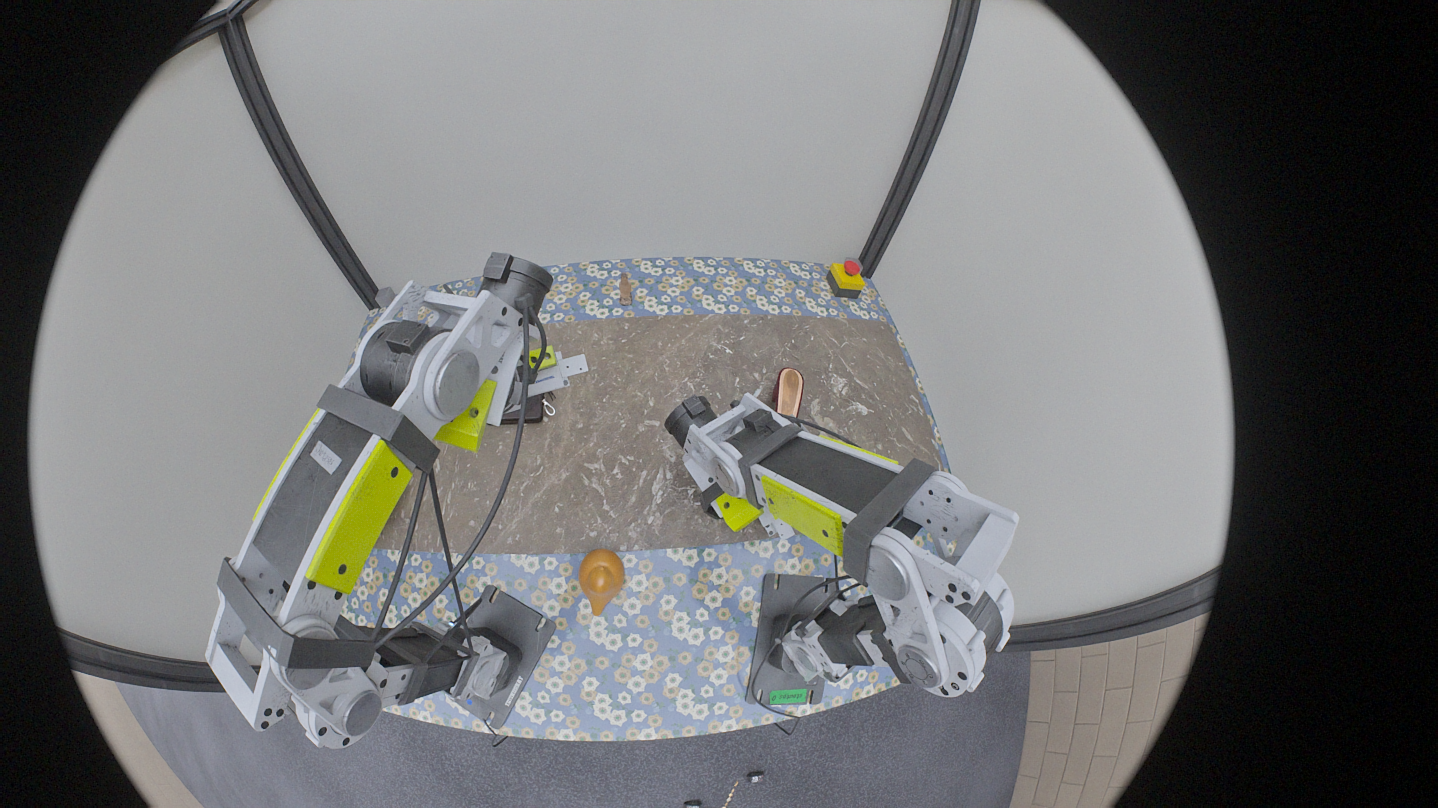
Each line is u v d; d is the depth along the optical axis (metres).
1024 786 0.582
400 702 0.224
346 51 0.252
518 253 0.797
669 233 0.776
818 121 0.487
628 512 0.603
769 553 0.570
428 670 0.260
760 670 0.487
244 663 0.111
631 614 0.541
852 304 0.783
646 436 0.654
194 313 0.286
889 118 0.436
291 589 0.127
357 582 0.556
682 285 0.801
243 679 0.098
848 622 0.308
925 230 0.565
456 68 0.370
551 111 0.490
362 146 0.453
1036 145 0.194
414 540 0.587
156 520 0.215
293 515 0.149
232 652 0.109
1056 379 0.315
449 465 0.642
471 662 0.327
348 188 0.527
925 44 0.246
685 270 0.822
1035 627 0.304
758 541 0.579
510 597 0.544
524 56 0.379
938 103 0.338
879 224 0.682
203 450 0.331
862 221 0.699
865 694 0.459
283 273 0.493
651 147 0.576
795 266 0.833
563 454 0.645
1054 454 0.330
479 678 0.365
